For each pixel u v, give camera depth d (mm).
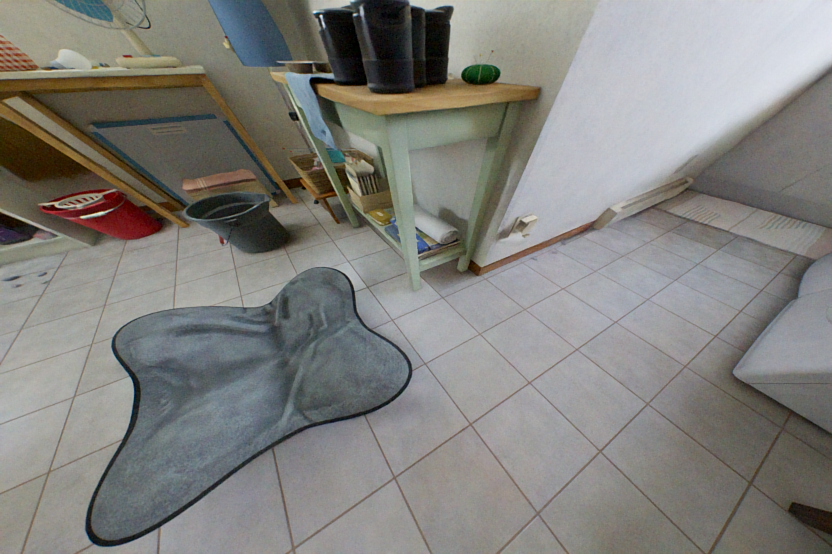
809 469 556
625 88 464
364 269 1067
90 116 1009
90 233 1229
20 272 1054
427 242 847
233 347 650
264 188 1502
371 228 1315
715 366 738
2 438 602
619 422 627
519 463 565
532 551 466
